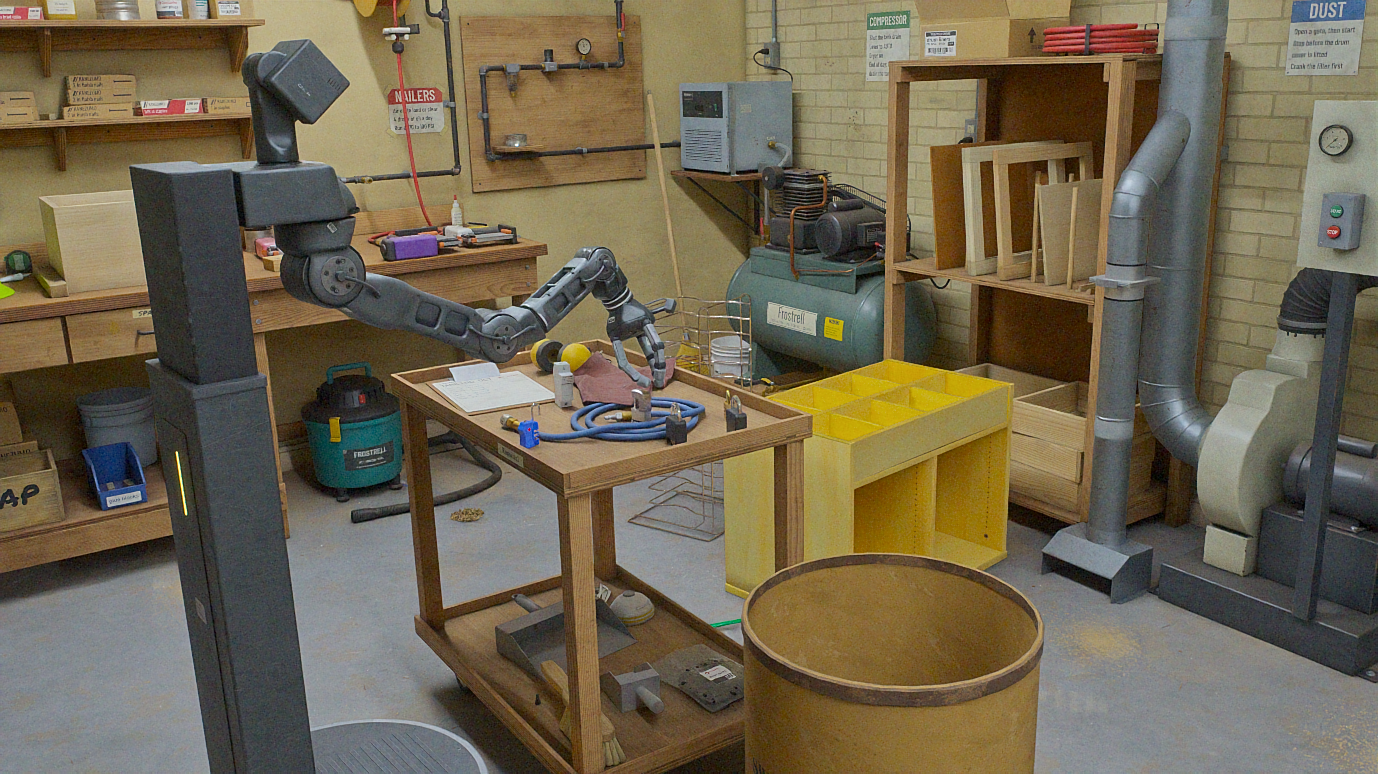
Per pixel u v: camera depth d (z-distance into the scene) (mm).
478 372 2752
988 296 4282
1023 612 1825
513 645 2678
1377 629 2838
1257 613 3001
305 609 3333
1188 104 3087
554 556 3645
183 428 1707
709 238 5414
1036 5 3779
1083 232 3587
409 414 2696
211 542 1704
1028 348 4180
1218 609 3095
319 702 2838
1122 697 2761
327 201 1725
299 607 3346
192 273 1622
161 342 1772
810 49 4941
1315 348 3095
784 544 2372
